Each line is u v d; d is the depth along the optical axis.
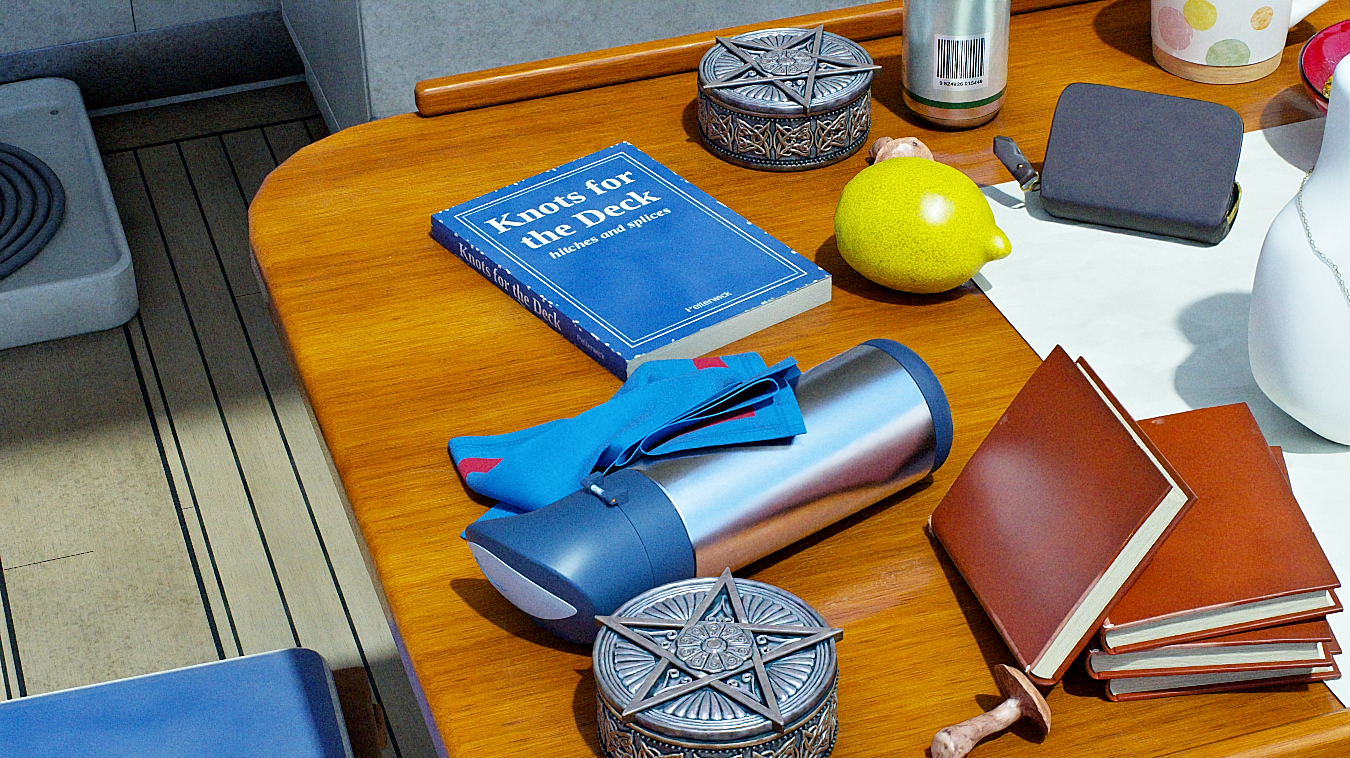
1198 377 1.432
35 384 2.804
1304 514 1.328
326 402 1.437
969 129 1.671
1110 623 1.185
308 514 2.602
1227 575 1.198
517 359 1.467
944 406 1.320
